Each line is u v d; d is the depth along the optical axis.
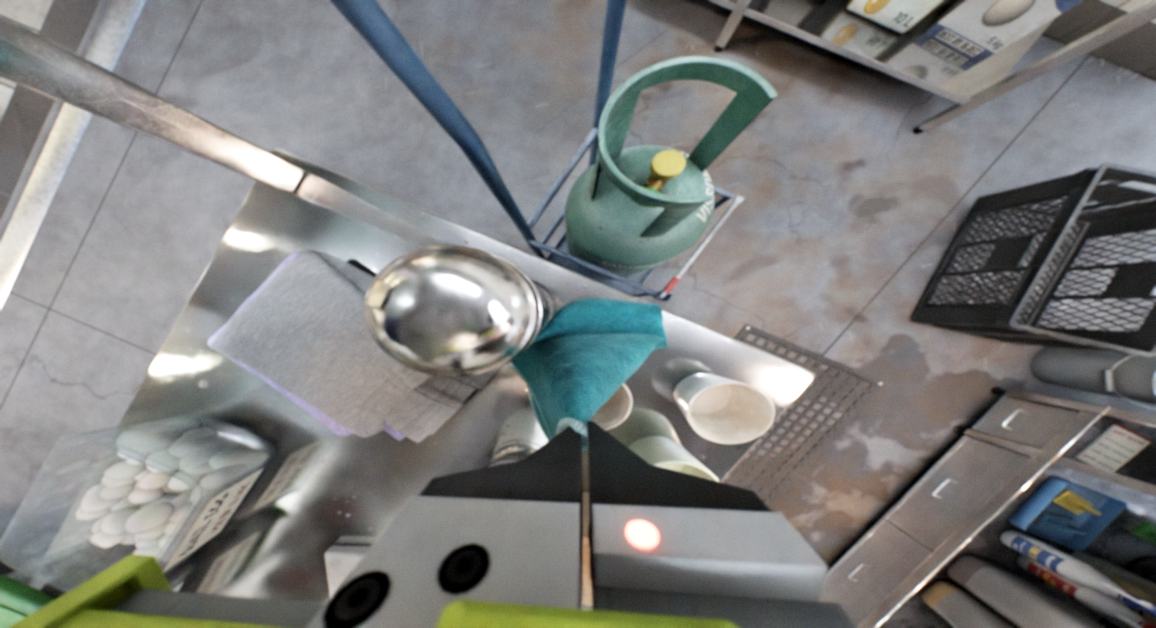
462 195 1.074
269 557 0.290
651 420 0.255
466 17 1.012
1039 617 0.723
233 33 1.058
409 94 1.048
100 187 1.143
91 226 1.162
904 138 0.980
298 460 0.277
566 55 1.008
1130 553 0.861
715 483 0.068
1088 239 0.962
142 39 1.076
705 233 1.044
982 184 0.982
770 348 1.073
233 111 1.086
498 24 1.009
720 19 0.972
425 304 0.106
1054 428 0.889
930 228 1.004
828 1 0.821
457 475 0.072
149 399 0.279
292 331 0.232
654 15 0.981
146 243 1.157
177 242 1.150
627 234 0.519
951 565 0.886
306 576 0.290
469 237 0.247
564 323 0.224
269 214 0.254
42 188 1.153
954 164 0.980
